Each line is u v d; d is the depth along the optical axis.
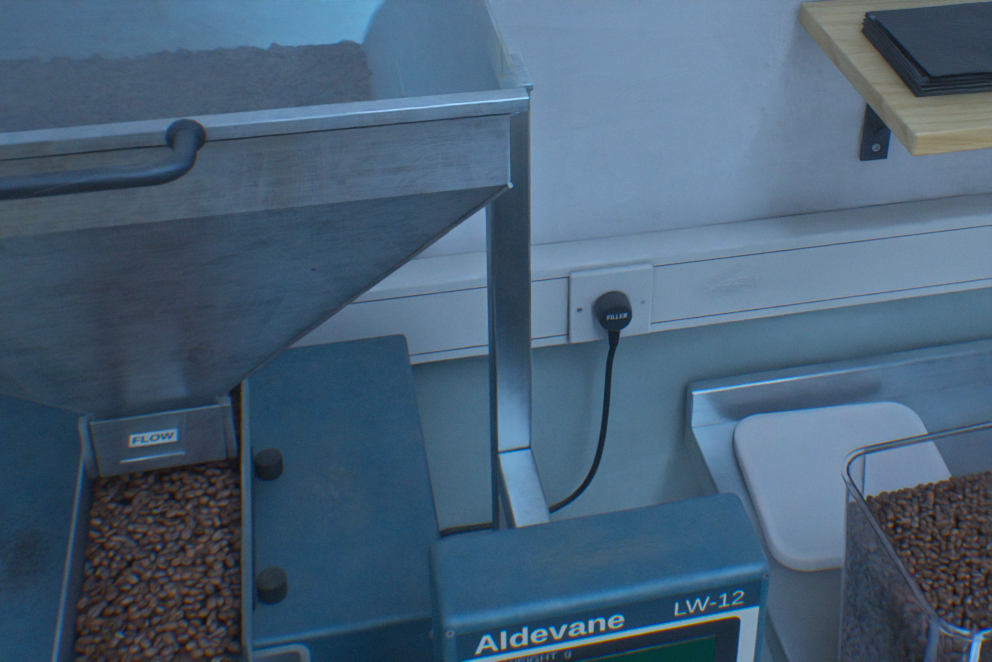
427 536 1.070
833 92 1.407
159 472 0.975
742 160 1.417
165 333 0.824
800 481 1.442
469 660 0.791
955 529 1.161
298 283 0.796
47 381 0.857
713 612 0.826
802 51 1.374
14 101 0.924
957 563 1.125
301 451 1.148
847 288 1.475
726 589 0.819
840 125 1.428
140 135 0.654
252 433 1.165
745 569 0.821
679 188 1.413
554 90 1.322
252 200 0.697
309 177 0.699
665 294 1.415
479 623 0.781
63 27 1.000
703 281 1.420
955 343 1.619
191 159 0.637
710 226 1.438
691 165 1.404
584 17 1.293
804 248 1.434
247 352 0.881
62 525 1.067
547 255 1.380
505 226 1.001
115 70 0.978
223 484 0.972
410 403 1.206
